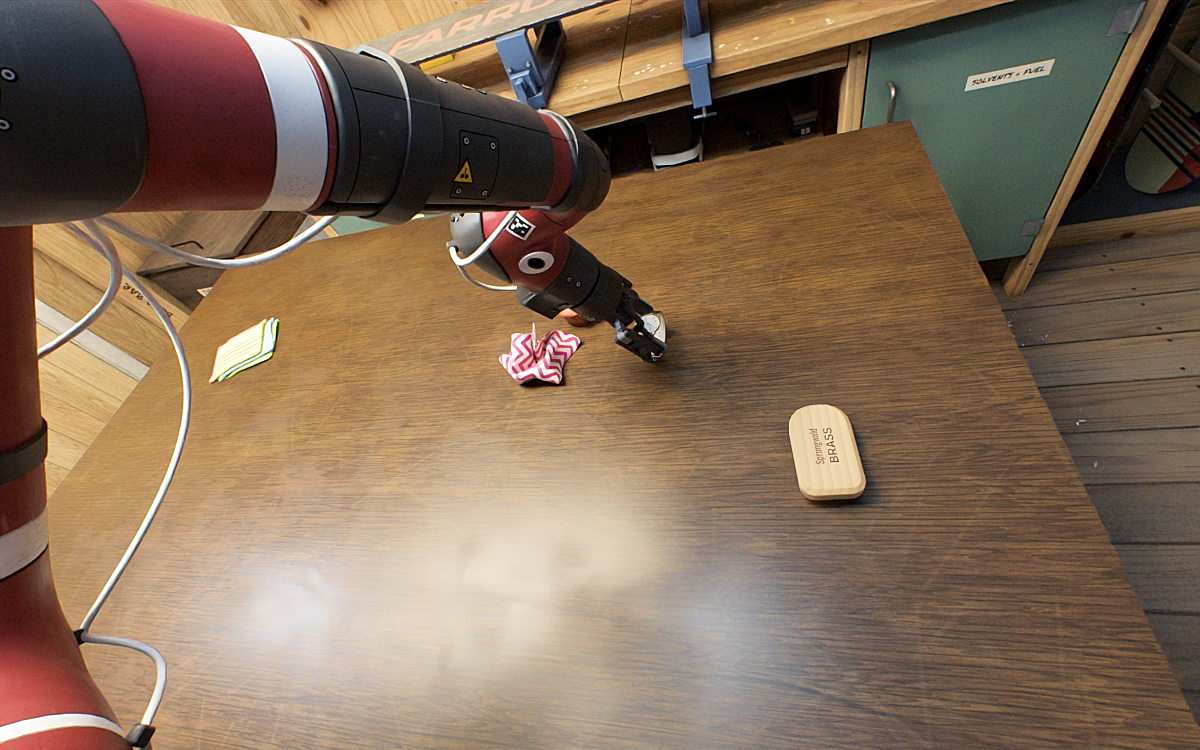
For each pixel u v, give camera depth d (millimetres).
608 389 797
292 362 1090
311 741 613
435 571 698
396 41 1283
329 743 606
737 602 567
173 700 699
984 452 584
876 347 703
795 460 607
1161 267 1442
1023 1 948
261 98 236
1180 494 1124
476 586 668
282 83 244
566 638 597
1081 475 1200
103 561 900
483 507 736
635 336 675
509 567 670
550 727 548
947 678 477
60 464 1699
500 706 575
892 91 1063
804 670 513
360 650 663
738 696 516
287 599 742
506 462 772
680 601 585
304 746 612
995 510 547
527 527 697
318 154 263
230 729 651
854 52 1043
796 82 1379
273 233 1976
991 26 984
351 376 1003
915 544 550
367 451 870
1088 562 497
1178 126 1460
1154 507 1124
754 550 594
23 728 290
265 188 257
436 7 1525
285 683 666
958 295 714
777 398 702
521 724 558
